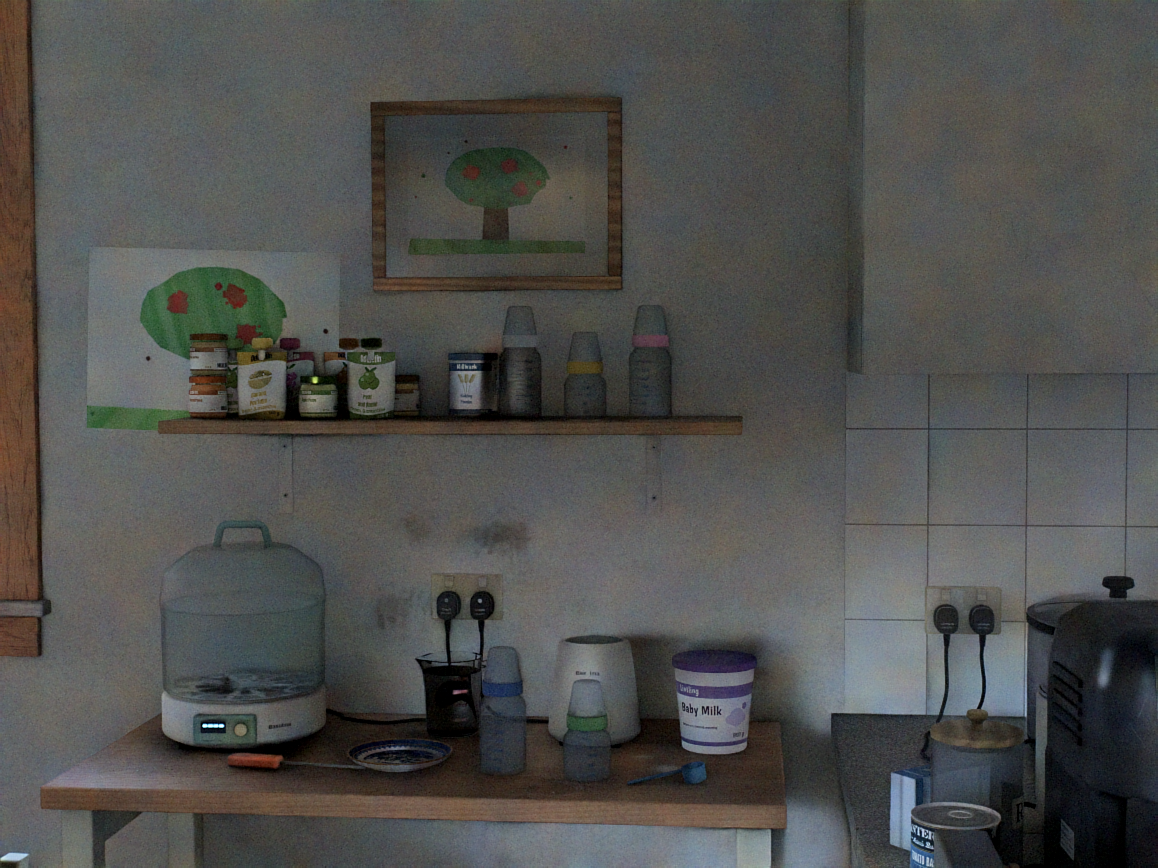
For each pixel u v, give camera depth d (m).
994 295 2.190
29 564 2.680
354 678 2.651
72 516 2.687
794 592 2.570
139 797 2.175
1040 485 2.514
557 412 2.595
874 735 2.421
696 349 2.567
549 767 2.280
